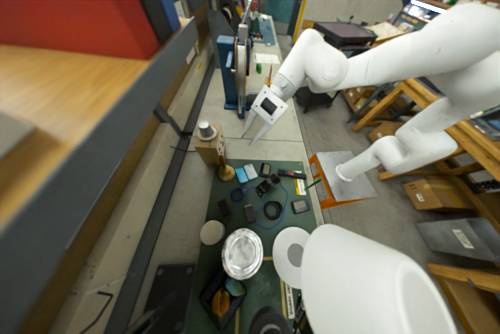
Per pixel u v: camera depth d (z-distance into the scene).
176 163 0.587
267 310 0.259
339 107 2.513
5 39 0.149
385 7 3.240
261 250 0.286
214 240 0.377
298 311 0.364
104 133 0.107
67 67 0.143
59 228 0.083
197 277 0.397
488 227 1.105
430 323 0.137
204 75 0.986
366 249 0.179
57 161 0.088
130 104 0.130
